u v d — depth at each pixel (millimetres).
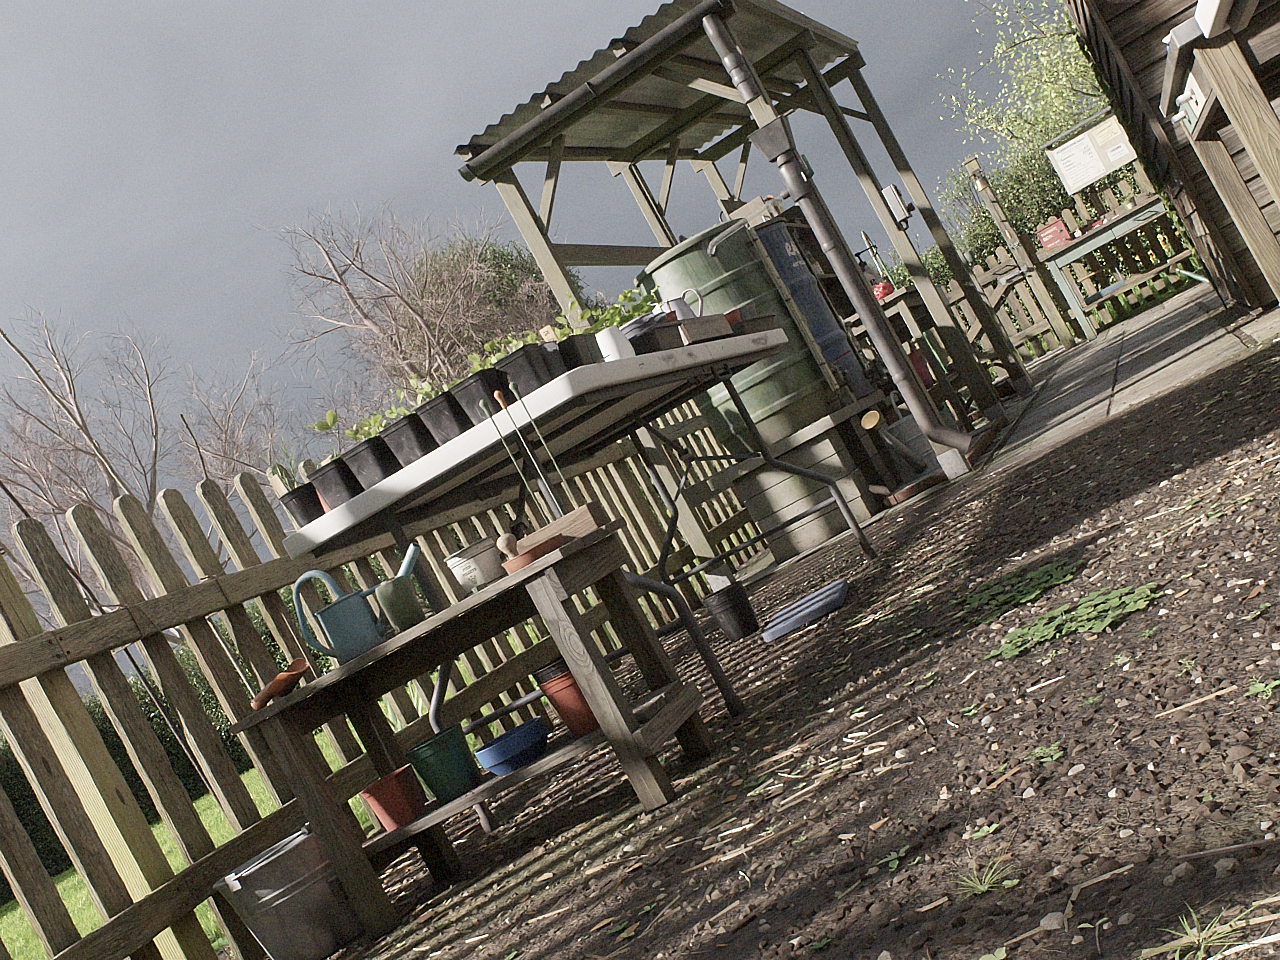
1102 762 1516
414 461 2978
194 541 3450
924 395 5833
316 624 3725
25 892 2583
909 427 6216
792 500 6153
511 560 2490
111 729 17446
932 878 1435
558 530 2707
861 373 6888
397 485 2978
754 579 6111
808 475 4461
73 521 3137
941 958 1237
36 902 2593
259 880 2745
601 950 1802
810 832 1820
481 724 3103
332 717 2890
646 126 8167
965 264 9951
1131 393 5566
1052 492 3875
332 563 3842
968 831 1508
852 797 1884
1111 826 1325
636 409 4199
